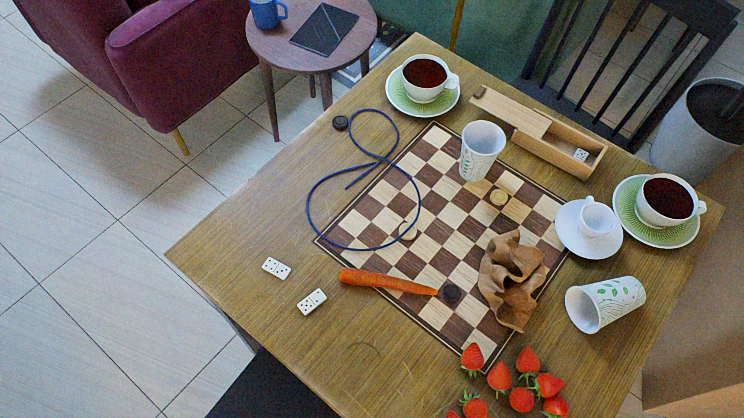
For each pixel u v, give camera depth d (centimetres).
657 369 145.3
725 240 127.3
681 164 176.5
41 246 170.5
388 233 92.7
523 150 102.7
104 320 158.5
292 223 93.3
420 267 89.5
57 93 203.7
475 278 88.7
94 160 188.1
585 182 99.2
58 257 168.6
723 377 115.9
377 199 96.2
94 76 165.8
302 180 98.0
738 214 124.5
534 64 146.3
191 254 89.8
